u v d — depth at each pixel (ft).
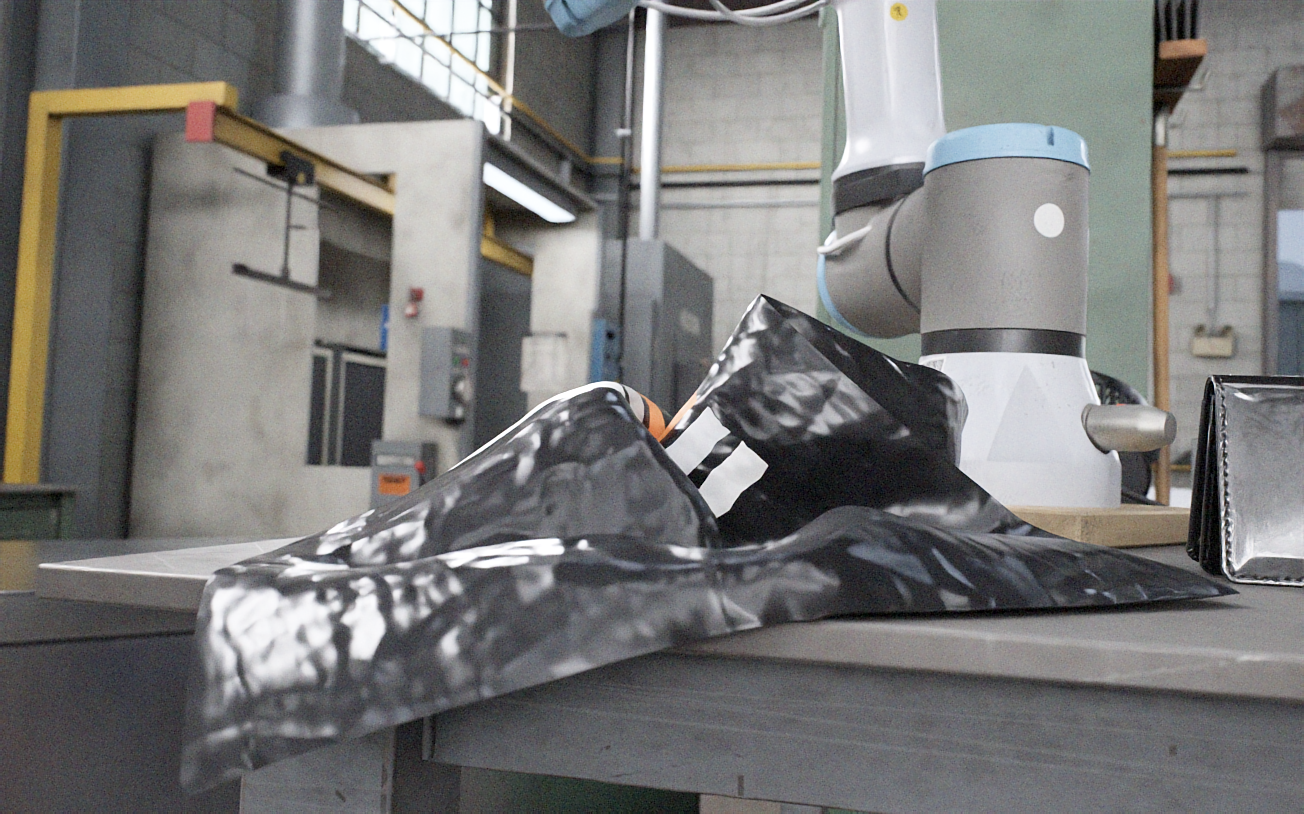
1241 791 0.963
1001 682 1.017
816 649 0.859
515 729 1.130
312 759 1.104
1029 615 0.938
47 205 12.568
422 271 14.570
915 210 2.216
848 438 1.277
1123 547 1.818
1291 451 1.300
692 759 1.083
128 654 4.736
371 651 0.846
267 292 15.127
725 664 1.081
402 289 14.626
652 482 1.120
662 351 22.095
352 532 1.108
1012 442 1.974
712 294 26.193
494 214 19.644
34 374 12.445
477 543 1.066
